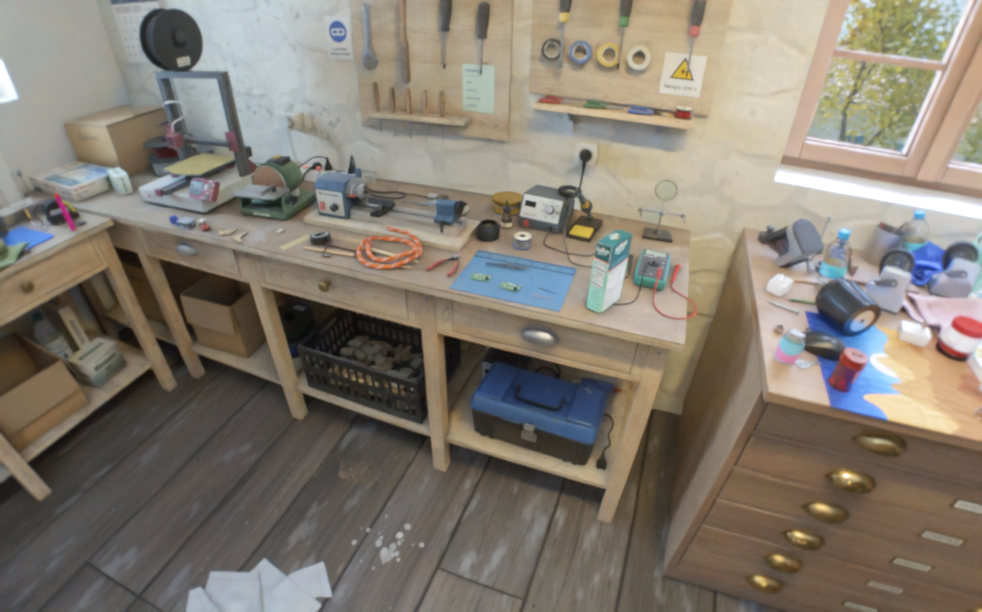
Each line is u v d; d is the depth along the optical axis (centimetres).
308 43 160.5
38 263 136.7
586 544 145.0
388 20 144.9
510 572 137.8
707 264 152.4
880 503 91.5
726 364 123.6
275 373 182.9
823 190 127.4
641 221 152.3
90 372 168.0
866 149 133.2
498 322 121.8
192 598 127.0
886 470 86.7
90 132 177.0
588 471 148.6
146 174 189.4
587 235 140.2
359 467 168.4
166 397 192.5
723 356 129.7
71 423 157.8
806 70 114.1
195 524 146.5
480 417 155.3
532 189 147.9
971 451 77.9
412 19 142.2
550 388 154.4
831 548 103.2
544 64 136.4
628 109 133.1
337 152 181.5
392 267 125.7
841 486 89.9
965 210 119.6
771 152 127.7
